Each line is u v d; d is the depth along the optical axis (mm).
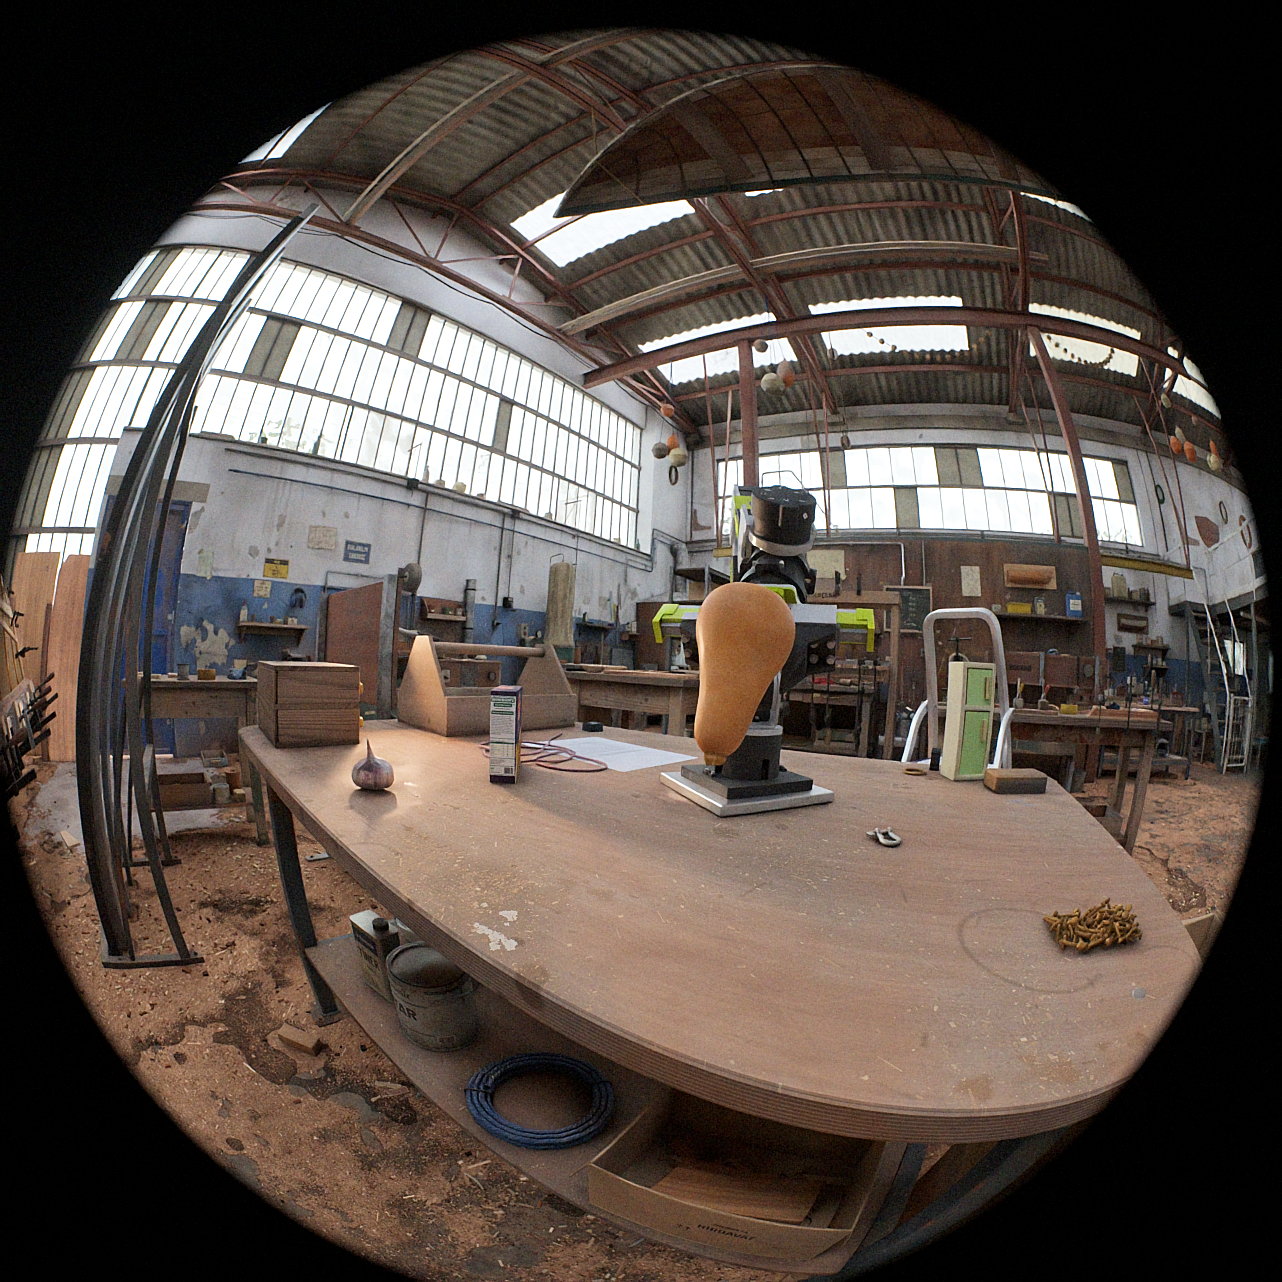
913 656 3977
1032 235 1966
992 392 5408
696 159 2034
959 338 4669
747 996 221
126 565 806
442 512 4804
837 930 287
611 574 7386
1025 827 435
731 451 8632
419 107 1483
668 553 8707
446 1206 349
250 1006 710
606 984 234
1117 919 166
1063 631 3285
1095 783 2957
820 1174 338
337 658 1663
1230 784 1410
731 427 8614
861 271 4139
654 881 383
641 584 8055
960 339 4680
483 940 267
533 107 2066
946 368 5303
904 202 2700
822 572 4817
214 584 2857
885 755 2274
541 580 6197
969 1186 97
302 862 1637
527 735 1114
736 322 6012
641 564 8026
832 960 250
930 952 236
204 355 672
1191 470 2809
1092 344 2983
